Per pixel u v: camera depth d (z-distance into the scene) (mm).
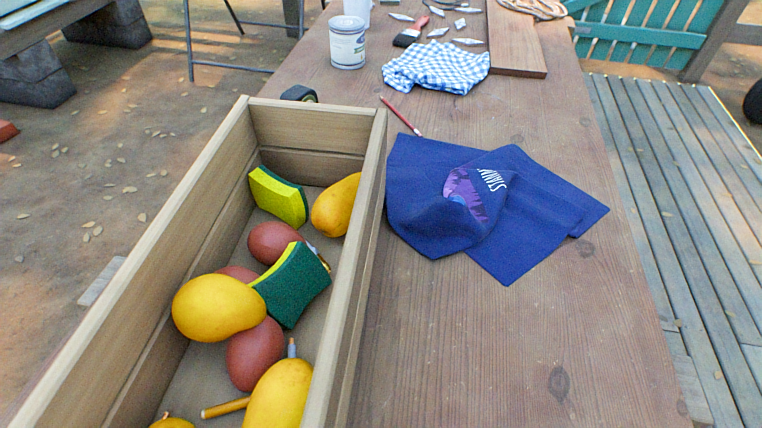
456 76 961
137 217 1661
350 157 603
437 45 1100
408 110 883
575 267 605
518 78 1004
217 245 507
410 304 550
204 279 397
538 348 513
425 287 569
